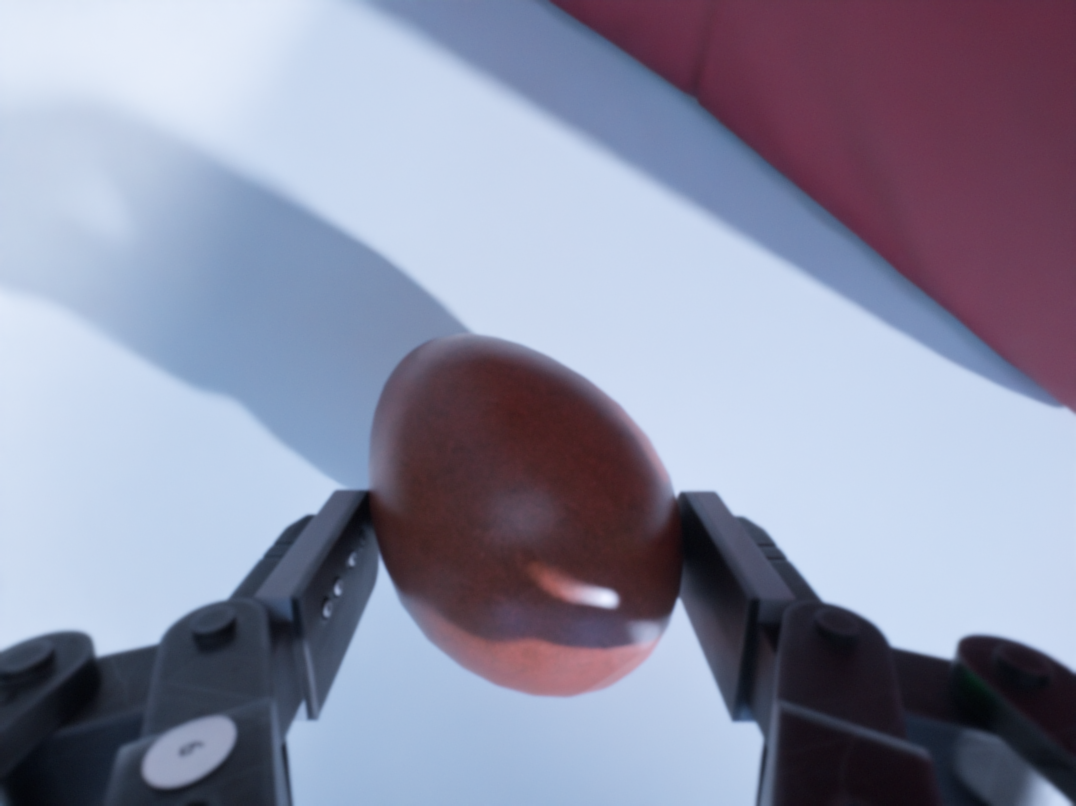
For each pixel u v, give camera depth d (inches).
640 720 5.15
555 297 6.00
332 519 3.81
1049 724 2.19
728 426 5.53
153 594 5.95
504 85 6.55
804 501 5.32
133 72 7.27
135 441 6.30
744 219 5.89
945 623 4.99
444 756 5.30
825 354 5.54
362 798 5.33
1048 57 3.17
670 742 5.09
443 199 6.37
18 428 6.52
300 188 6.64
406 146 6.56
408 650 5.52
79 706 2.46
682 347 5.73
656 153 6.15
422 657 5.49
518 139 6.39
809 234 5.78
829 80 4.42
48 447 6.43
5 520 6.33
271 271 6.48
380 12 6.95
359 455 5.95
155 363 6.45
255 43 7.11
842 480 5.31
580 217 6.13
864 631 2.70
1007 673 2.43
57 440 6.43
